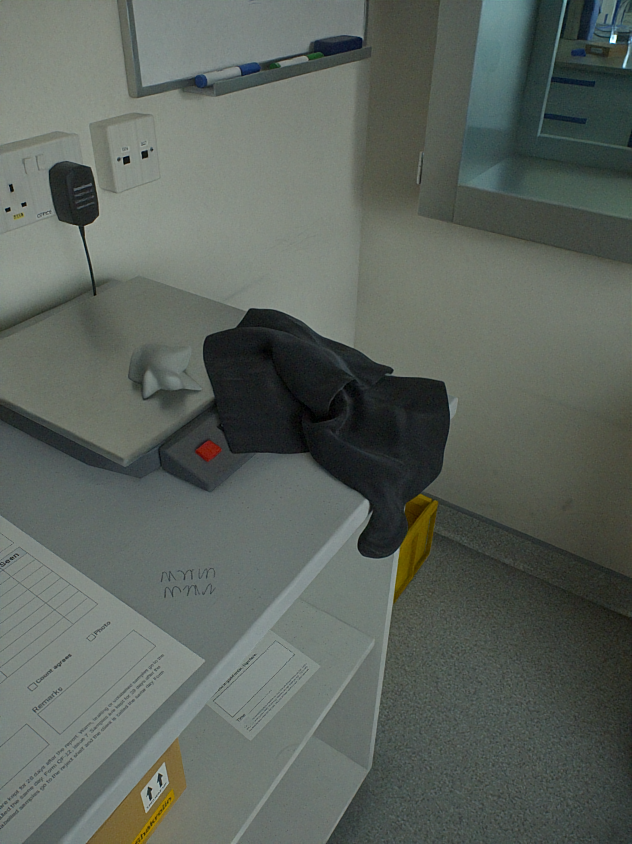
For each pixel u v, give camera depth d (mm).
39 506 625
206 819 840
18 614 528
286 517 619
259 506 630
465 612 1720
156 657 498
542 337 1500
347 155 1459
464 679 1568
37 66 813
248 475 665
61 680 483
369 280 1675
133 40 891
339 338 1716
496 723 1484
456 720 1487
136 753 443
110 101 915
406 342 1704
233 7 1024
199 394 693
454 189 1290
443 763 1411
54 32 816
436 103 1231
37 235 890
